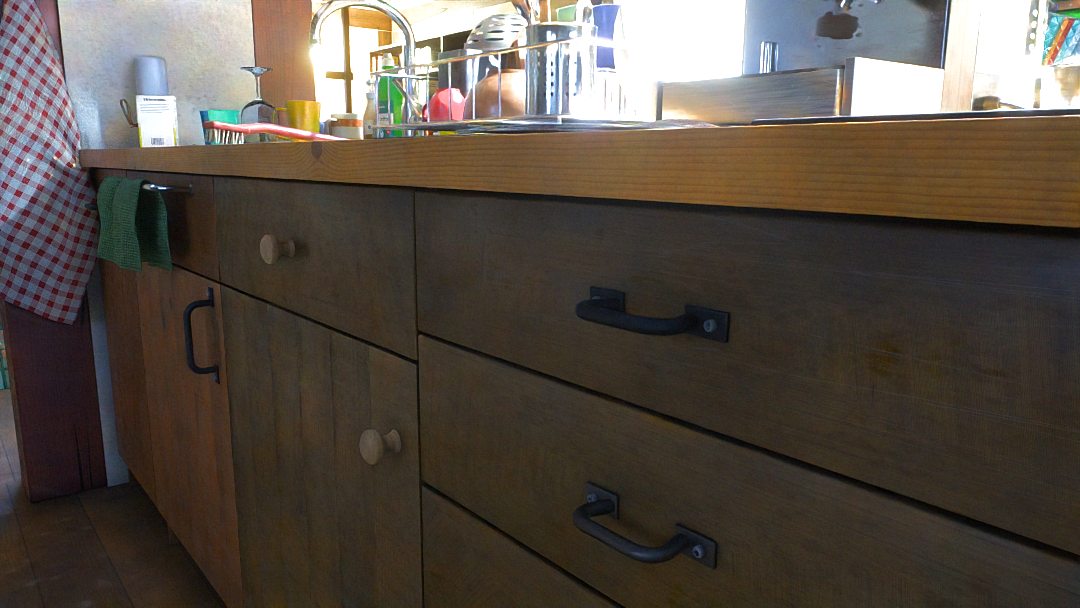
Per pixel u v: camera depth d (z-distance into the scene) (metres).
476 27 1.355
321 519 0.973
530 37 0.952
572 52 0.937
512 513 0.637
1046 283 0.315
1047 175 0.284
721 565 0.468
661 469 0.498
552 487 0.591
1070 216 0.280
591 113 0.970
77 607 1.535
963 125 0.305
